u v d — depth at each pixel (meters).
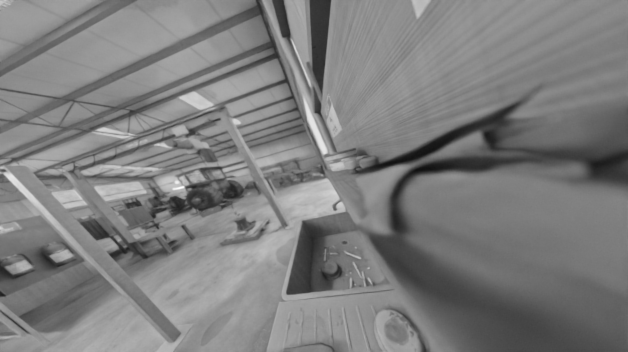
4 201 2.140
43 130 4.823
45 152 6.233
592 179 0.072
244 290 1.356
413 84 0.184
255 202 5.617
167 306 1.411
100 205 2.854
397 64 0.194
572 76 0.082
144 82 3.953
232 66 4.336
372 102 0.294
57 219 0.818
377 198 0.072
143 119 5.653
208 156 2.300
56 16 2.107
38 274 2.125
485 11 0.102
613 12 0.066
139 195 11.957
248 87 5.310
